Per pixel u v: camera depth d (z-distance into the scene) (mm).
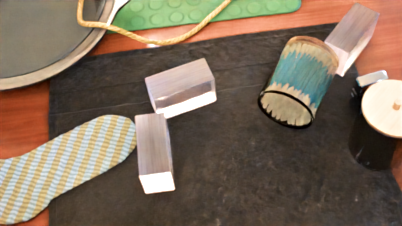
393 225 610
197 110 692
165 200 634
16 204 638
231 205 628
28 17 775
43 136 686
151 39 755
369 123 576
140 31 763
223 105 695
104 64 733
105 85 716
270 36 746
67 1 785
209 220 620
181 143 670
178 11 775
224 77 716
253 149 662
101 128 679
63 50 741
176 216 624
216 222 619
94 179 651
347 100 691
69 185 643
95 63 734
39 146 679
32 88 722
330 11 768
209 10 774
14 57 740
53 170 654
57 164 657
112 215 628
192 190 639
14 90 722
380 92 592
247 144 666
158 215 626
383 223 611
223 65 725
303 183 638
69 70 730
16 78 670
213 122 683
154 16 773
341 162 650
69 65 671
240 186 639
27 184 648
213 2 781
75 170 652
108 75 724
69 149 666
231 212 624
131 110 696
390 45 735
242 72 718
